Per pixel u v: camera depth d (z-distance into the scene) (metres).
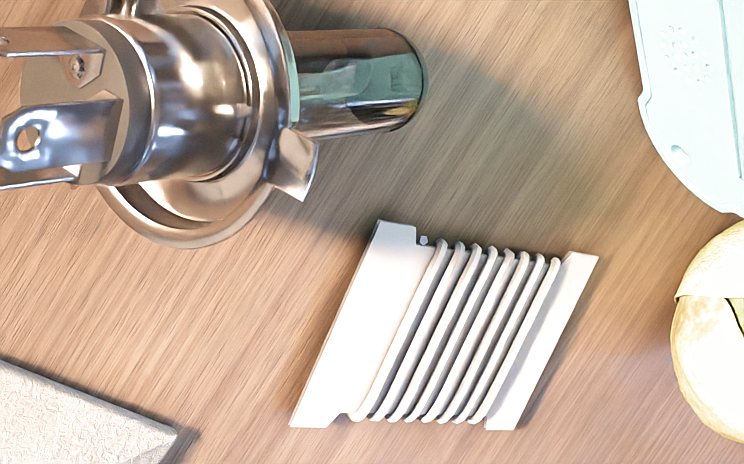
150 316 0.225
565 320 0.290
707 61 0.244
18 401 0.213
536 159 0.264
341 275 0.247
